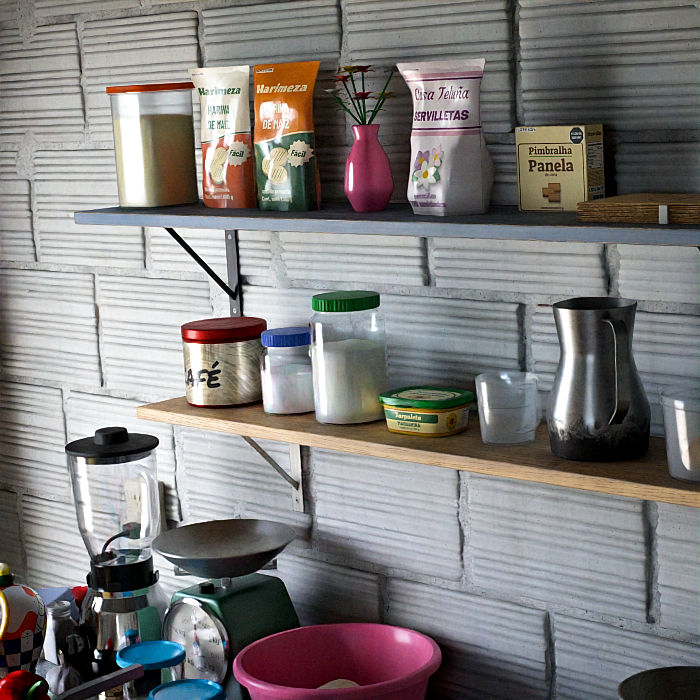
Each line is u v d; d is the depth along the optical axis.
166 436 3.035
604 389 2.153
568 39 2.302
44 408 3.284
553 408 2.190
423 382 2.580
